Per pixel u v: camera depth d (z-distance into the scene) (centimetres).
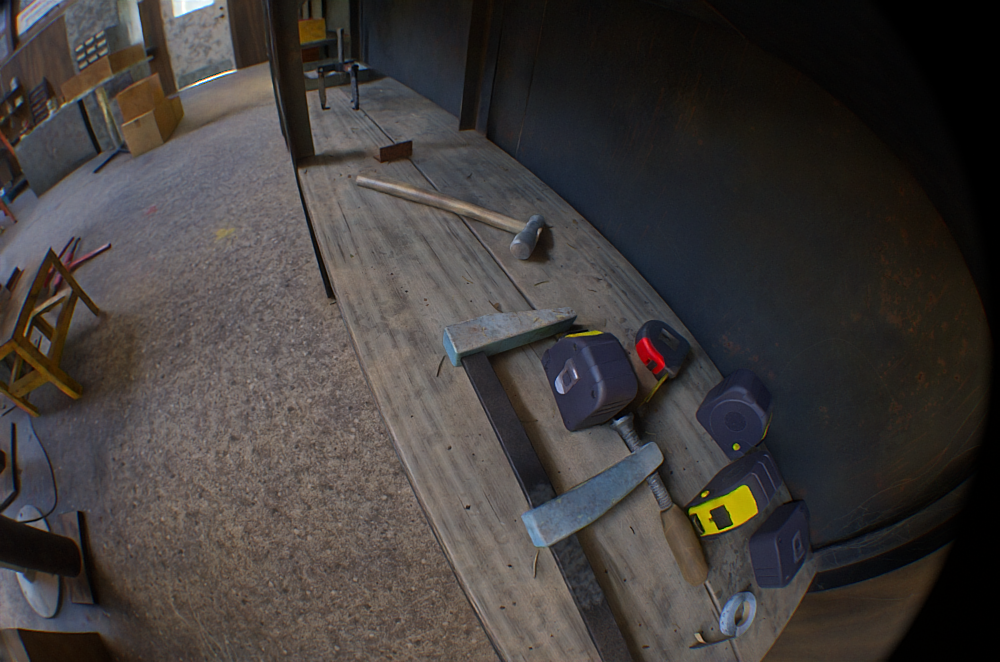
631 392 25.2
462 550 24.4
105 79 97.5
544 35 42.2
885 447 12.2
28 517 33.9
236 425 67.1
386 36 95.8
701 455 29.4
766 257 27.2
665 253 42.2
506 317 34.5
